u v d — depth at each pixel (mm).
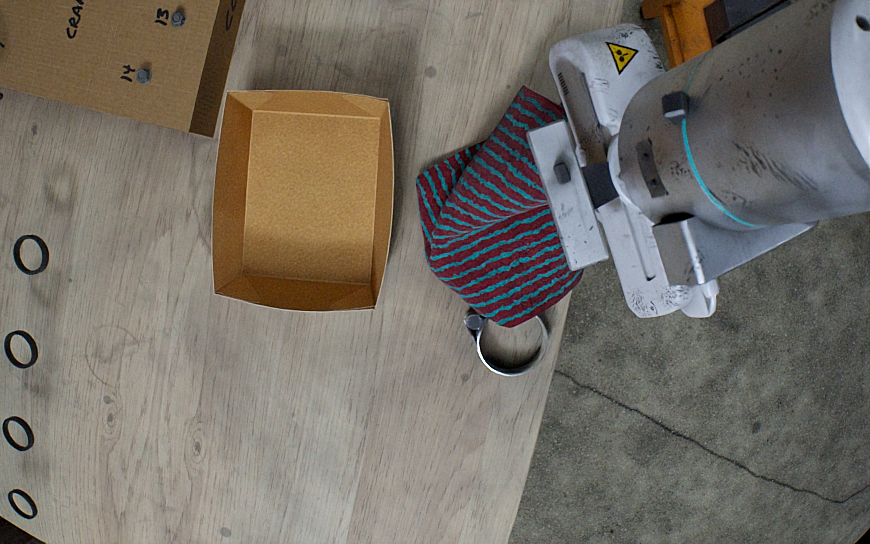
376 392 652
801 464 1389
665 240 373
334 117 680
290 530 634
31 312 659
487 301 631
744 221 330
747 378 1418
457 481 641
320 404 651
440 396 652
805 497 1376
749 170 294
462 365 655
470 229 612
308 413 649
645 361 1426
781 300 1438
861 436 1392
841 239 1452
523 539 1380
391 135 615
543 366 655
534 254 639
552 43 689
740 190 308
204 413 649
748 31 314
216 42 630
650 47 461
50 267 664
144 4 614
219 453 644
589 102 481
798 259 1448
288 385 653
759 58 284
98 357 654
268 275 663
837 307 1434
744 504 1380
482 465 643
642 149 374
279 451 645
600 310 1439
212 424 647
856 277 1441
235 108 639
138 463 641
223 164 625
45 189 673
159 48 610
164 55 609
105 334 657
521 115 603
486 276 635
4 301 659
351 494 640
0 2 616
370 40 690
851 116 229
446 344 657
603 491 1392
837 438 1394
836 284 1440
